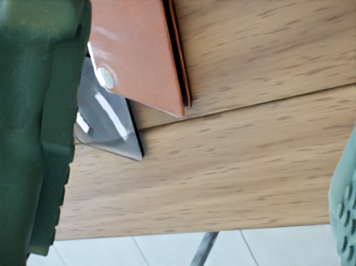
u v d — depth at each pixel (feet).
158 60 1.207
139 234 1.543
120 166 1.463
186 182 1.368
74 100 0.493
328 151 1.132
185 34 1.186
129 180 1.468
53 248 9.109
